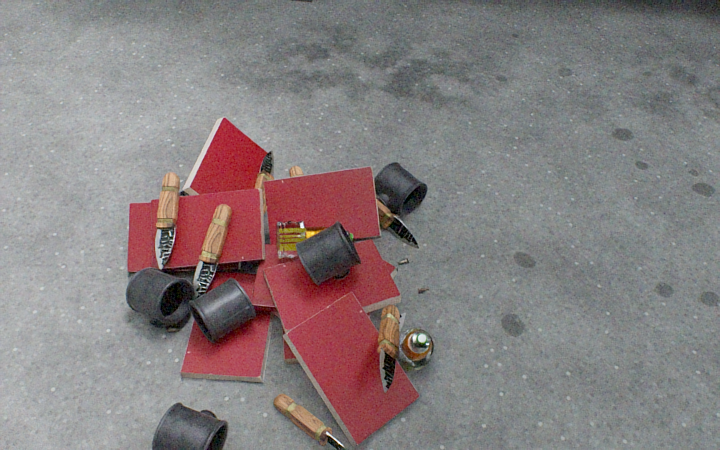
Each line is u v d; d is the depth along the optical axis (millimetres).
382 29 1446
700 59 1422
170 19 1437
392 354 843
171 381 879
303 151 1181
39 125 1197
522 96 1312
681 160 1207
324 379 832
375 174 1150
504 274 1019
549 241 1067
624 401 887
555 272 1026
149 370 888
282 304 891
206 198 970
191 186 995
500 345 936
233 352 895
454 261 1032
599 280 1019
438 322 957
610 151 1215
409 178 1054
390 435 842
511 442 843
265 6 1487
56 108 1229
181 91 1277
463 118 1260
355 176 982
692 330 966
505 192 1135
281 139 1199
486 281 1009
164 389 871
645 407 882
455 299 984
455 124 1247
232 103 1260
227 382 881
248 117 1235
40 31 1388
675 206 1130
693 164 1202
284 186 995
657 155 1214
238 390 874
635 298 999
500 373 907
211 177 1033
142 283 896
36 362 889
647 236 1082
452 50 1405
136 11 1452
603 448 843
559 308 982
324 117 1245
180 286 932
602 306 987
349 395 835
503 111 1278
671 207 1128
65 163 1137
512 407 874
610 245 1066
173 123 1216
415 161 1176
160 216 950
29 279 976
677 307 992
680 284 1020
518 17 1501
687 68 1398
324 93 1292
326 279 889
